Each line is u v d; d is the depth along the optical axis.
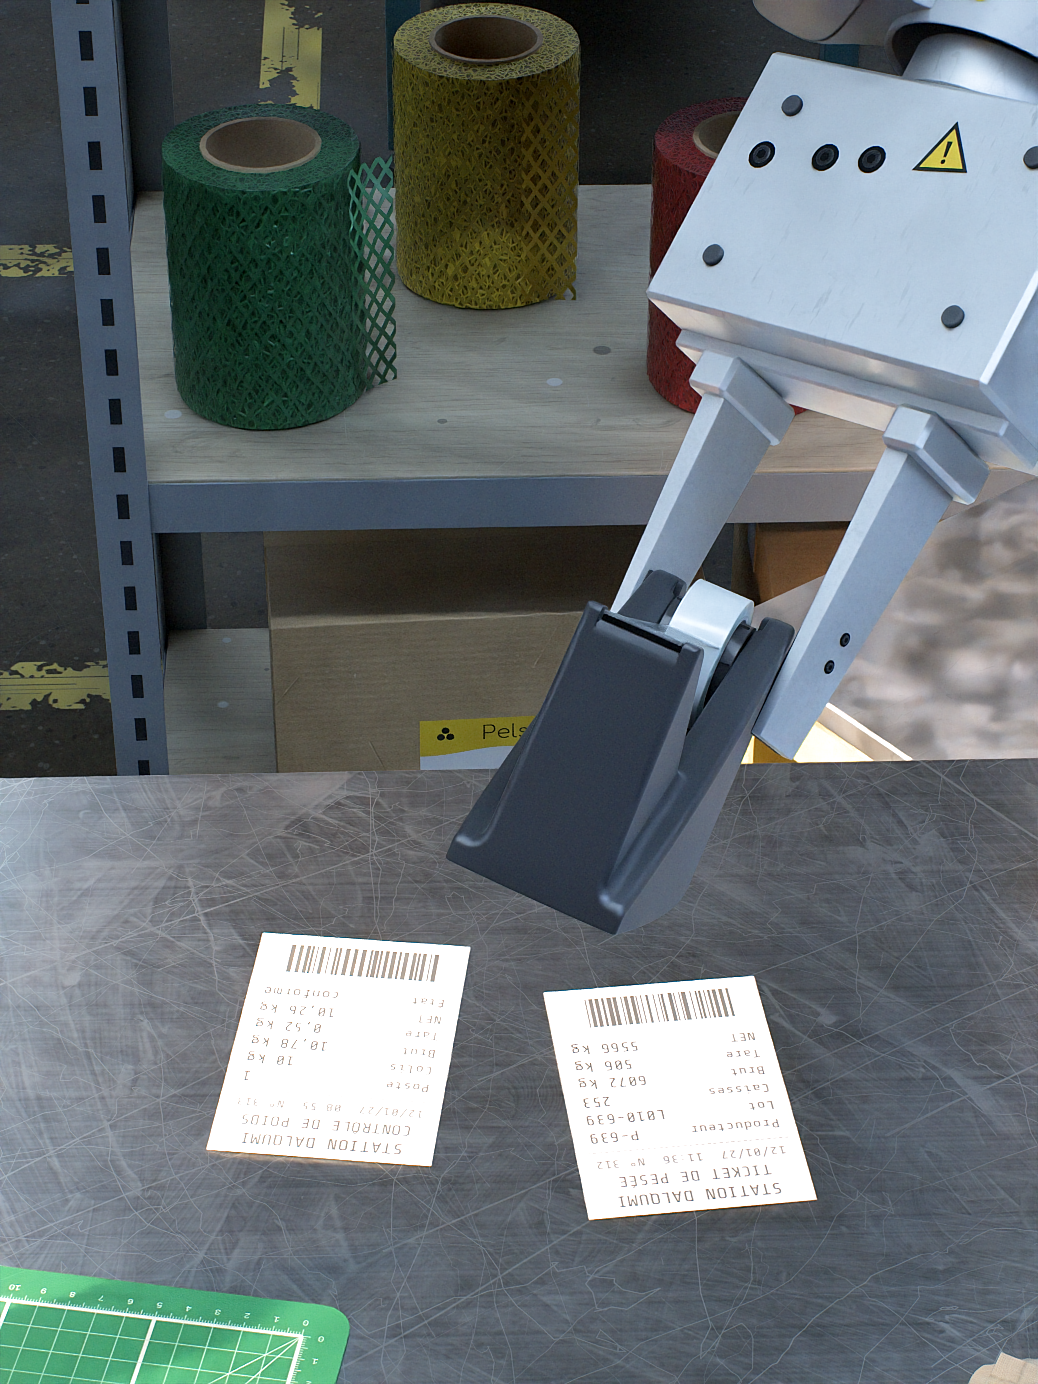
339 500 2.238
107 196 2.094
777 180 0.878
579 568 2.436
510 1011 1.207
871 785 1.321
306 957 1.230
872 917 1.252
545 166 2.371
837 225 0.860
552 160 2.371
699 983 1.218
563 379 2.340
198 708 2.733
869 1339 1.073
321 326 2.246
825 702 0.849
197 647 2.806
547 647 2.403
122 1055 1.186
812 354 0.862
